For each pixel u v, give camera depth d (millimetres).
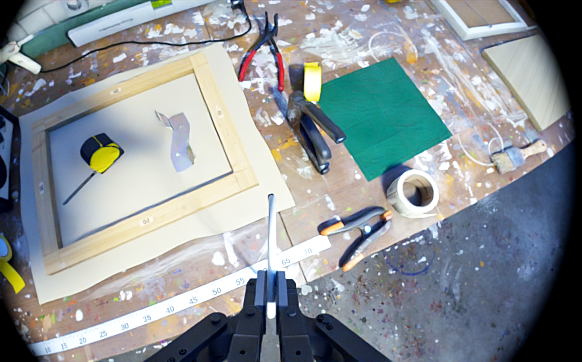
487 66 736
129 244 539
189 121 640
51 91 670
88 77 686
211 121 642
